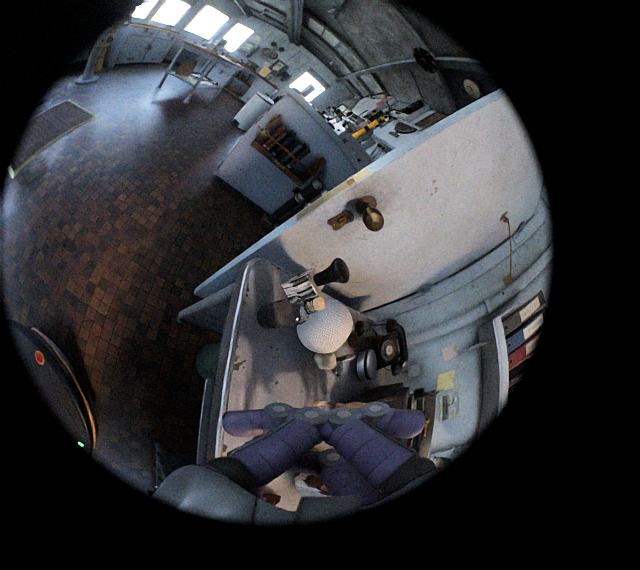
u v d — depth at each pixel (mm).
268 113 914
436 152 196
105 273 538
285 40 1883
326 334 224
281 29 1561
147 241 781
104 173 640
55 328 214
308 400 216
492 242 306
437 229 345
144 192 854
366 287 626
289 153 1004
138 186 829
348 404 166
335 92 2984
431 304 571
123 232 681
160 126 1125
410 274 534
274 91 2901
